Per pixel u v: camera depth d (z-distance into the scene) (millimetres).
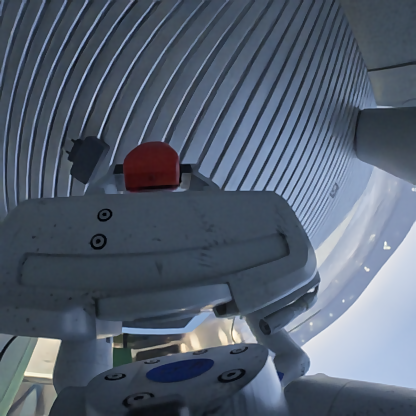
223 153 254
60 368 76
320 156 329
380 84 303
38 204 55
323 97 256
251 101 221
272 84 225
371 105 337
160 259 60
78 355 102
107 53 123
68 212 59
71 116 151
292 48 188
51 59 92
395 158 231
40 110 121
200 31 143
